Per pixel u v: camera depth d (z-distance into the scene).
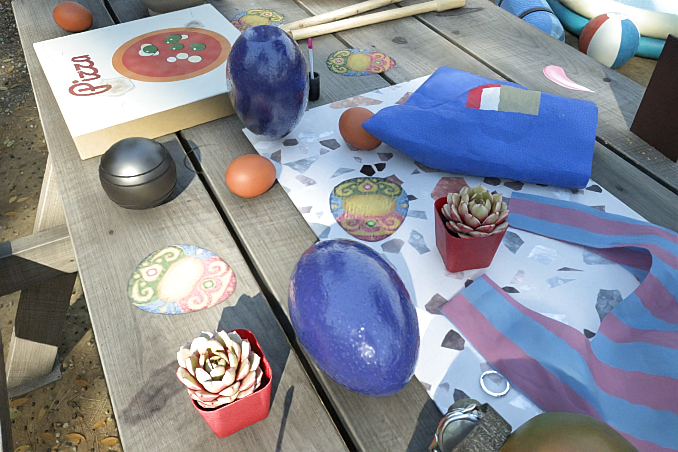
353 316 0.377
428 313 0.475
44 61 0.738
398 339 0.378
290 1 0.961
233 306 0.487
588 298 0.485
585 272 0.507
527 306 0.479
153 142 0.552
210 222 0.564
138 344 0.459
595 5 2.343
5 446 0.717
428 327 0.464
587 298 0.485
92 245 0.541
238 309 0.484
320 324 0.385
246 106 0.590
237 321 0.475
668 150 0.631
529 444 0.314
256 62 0.563
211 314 0.480
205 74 0.710
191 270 0.516
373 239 0.538
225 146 0.657
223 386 0.365
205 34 0.793
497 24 0.889
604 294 0.488
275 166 0.623
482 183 0.599
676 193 0.599
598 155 0.639
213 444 0.398
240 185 0.560
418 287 0.495
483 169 0.582
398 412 0.414
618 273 0.505
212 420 0.373
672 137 0.621
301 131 0.672
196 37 0.786
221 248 0.537
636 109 0.708
